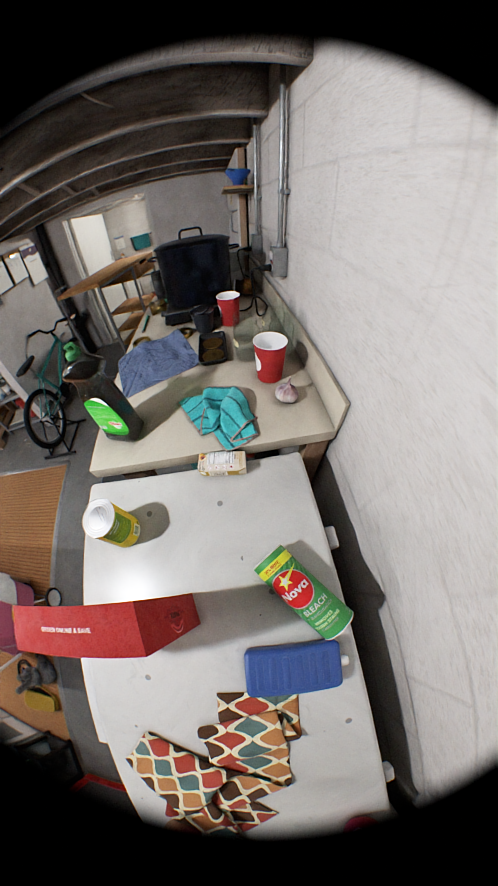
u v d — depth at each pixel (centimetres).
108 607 16.1
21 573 87.3
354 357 39.5
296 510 44.0
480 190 6.8
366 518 43.9
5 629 46.1
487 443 15.9
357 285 32.0
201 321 71.5
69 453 146.2
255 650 26.8
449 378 19.7
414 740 14.2
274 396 58.0
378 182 17.0
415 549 28.1
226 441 49.8
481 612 14.1
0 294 82.1
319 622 27.2
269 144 40.0
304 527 42.0
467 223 10.2
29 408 113.3
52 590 81.6
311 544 40.0
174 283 67.8
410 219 16.2
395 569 33.4
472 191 7.6
